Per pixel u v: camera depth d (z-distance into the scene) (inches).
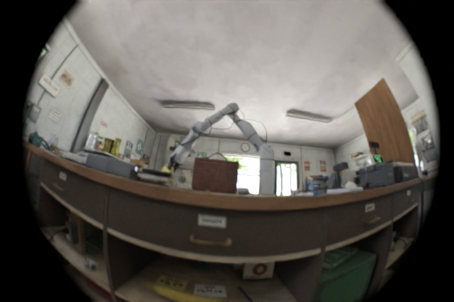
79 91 53.67
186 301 10.81
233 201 13.52
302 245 12.94
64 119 45.42
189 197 13.39
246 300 13.51
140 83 88.64
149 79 85.46
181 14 44.19
